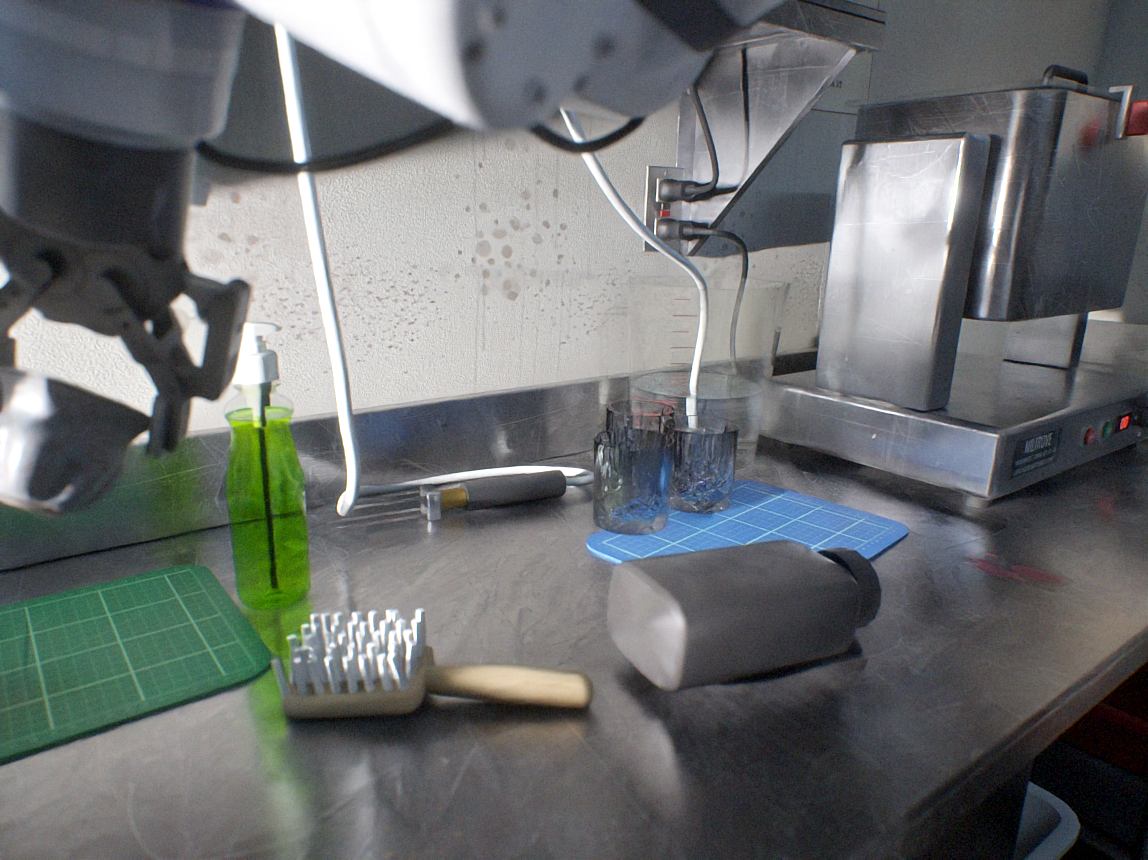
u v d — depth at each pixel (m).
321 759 0.474
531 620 0.639
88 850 0.405
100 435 0.386
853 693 0.552
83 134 0.306
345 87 0.810
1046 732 0.558
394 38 0.208
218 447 0.790
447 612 0.649
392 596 0.673
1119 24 1.762
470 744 0.490
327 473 0.866
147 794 0.444
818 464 1.061
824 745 0.497
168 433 0.410
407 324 0.912
